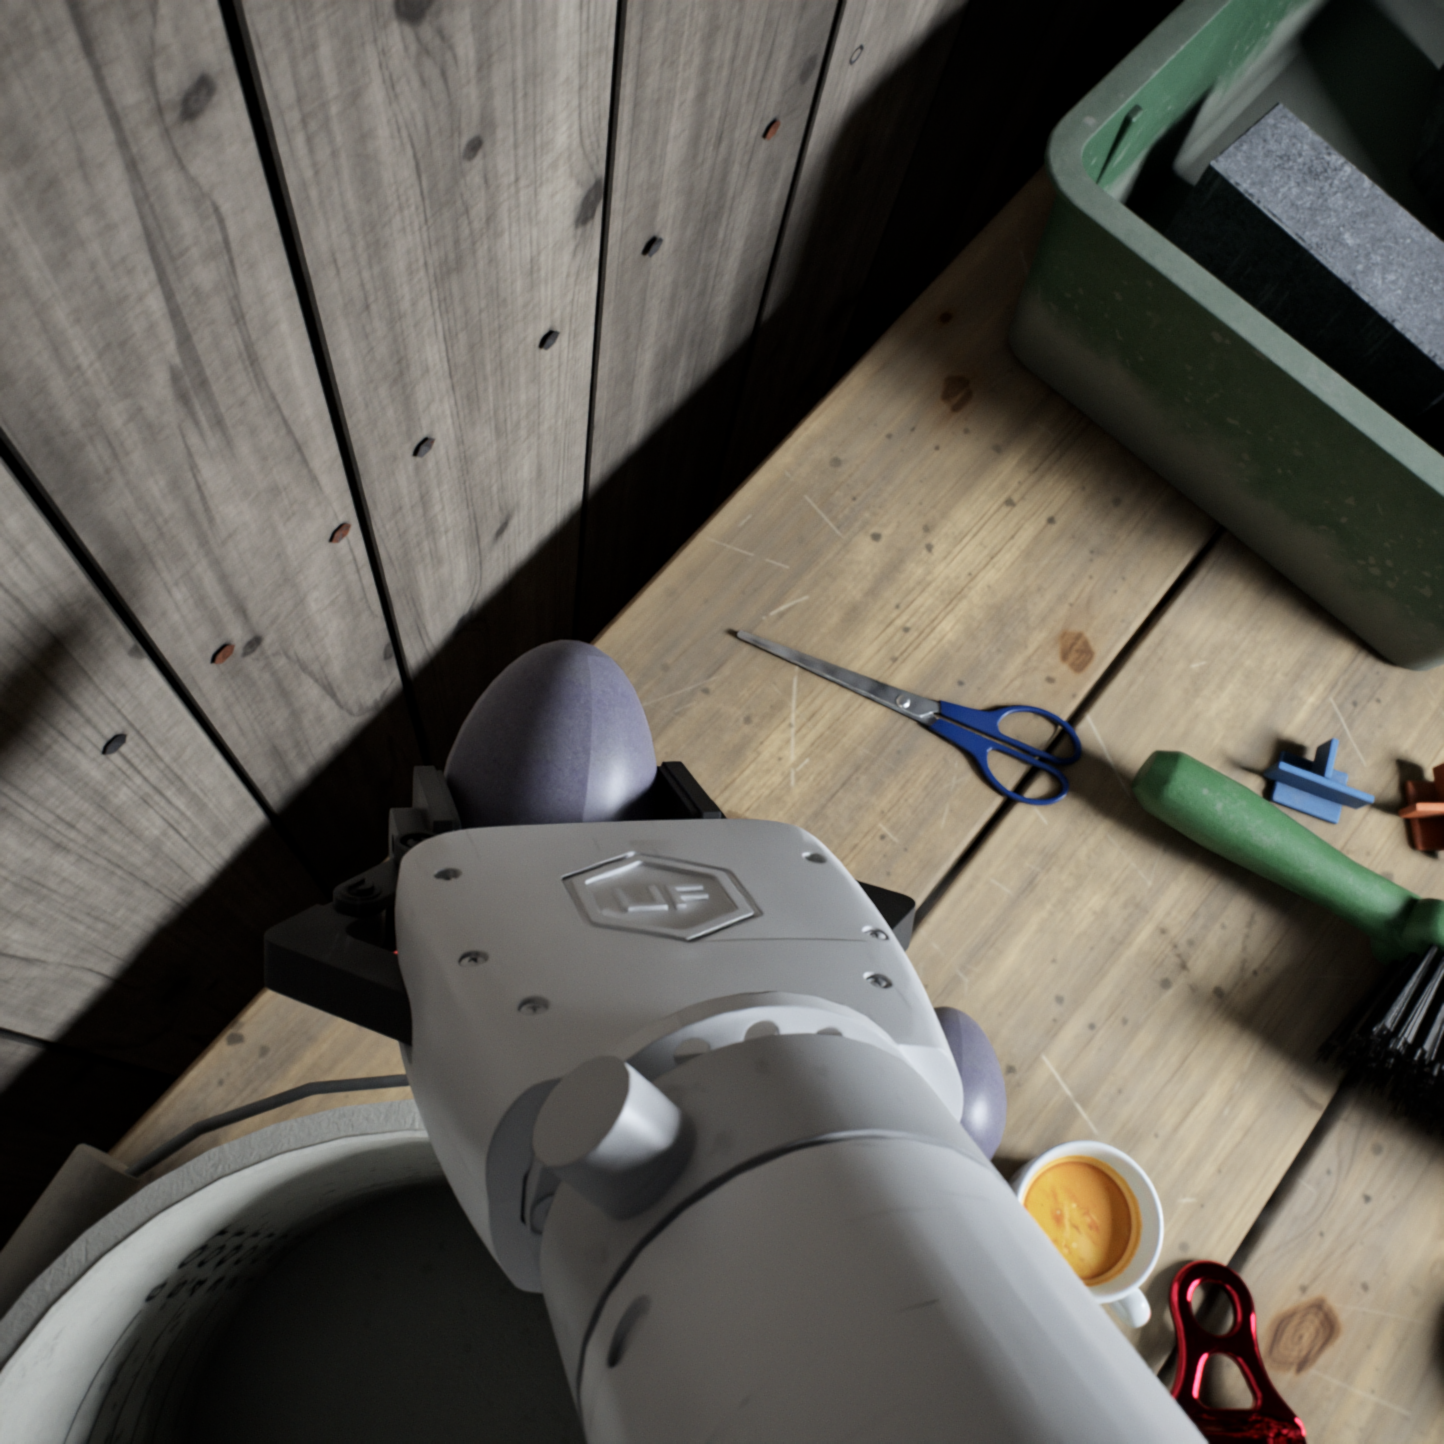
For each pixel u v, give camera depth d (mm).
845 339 1030
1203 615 749
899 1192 200
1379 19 878
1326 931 706
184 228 345
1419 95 865
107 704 479
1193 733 729
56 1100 726
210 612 496
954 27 736
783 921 296
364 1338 594
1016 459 763
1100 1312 194
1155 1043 679
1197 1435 176
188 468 420
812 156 687
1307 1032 690
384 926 334
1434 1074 638
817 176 714
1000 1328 177
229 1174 389
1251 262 754
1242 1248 664
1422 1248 666
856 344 1069
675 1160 211
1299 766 726
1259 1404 618
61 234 313
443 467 579
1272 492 710
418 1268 605
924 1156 211
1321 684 746
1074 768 715
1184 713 731
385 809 866
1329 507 689
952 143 895
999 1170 653
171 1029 806
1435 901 666
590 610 956
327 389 466
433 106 398
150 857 604
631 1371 194
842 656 717
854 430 756
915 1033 267
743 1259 193
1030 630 734
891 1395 168
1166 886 703
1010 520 752
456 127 415
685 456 882
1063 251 681
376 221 413
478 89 411
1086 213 632
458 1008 262
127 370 365
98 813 532
